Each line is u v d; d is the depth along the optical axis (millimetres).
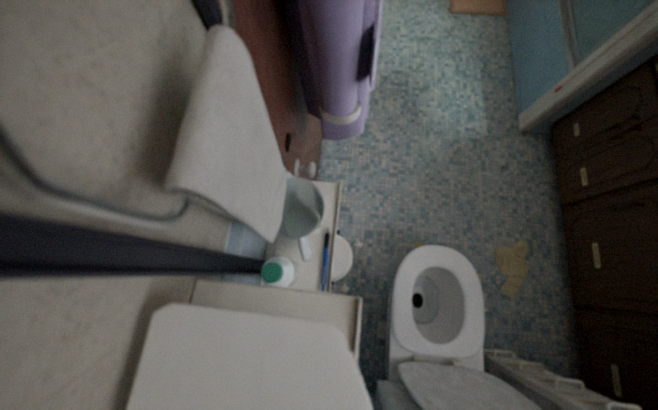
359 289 1453
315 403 191
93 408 183
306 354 200
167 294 252
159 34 207
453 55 1883
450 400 719
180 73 237
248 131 232
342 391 194
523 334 1394
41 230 131
